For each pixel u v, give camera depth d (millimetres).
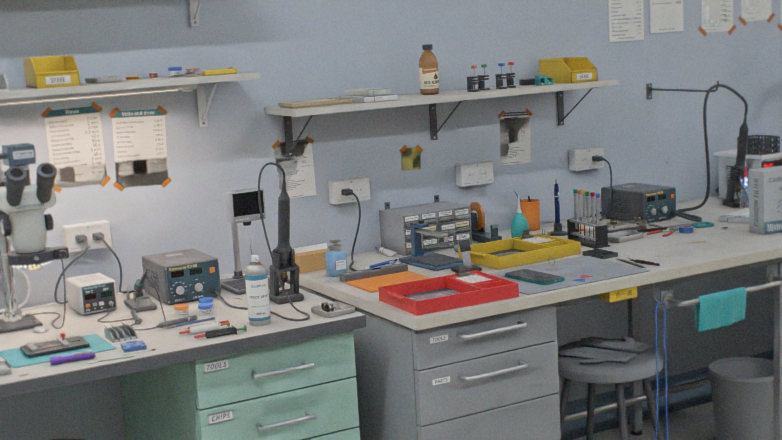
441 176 3742
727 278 4404
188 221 3350
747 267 3383
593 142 4021
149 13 3224
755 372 4013
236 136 3390
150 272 2935
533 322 2990
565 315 4051
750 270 4457
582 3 3928
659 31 4099
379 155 3624
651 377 4278
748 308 4476
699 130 4248
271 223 3475
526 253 3317
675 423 4232
